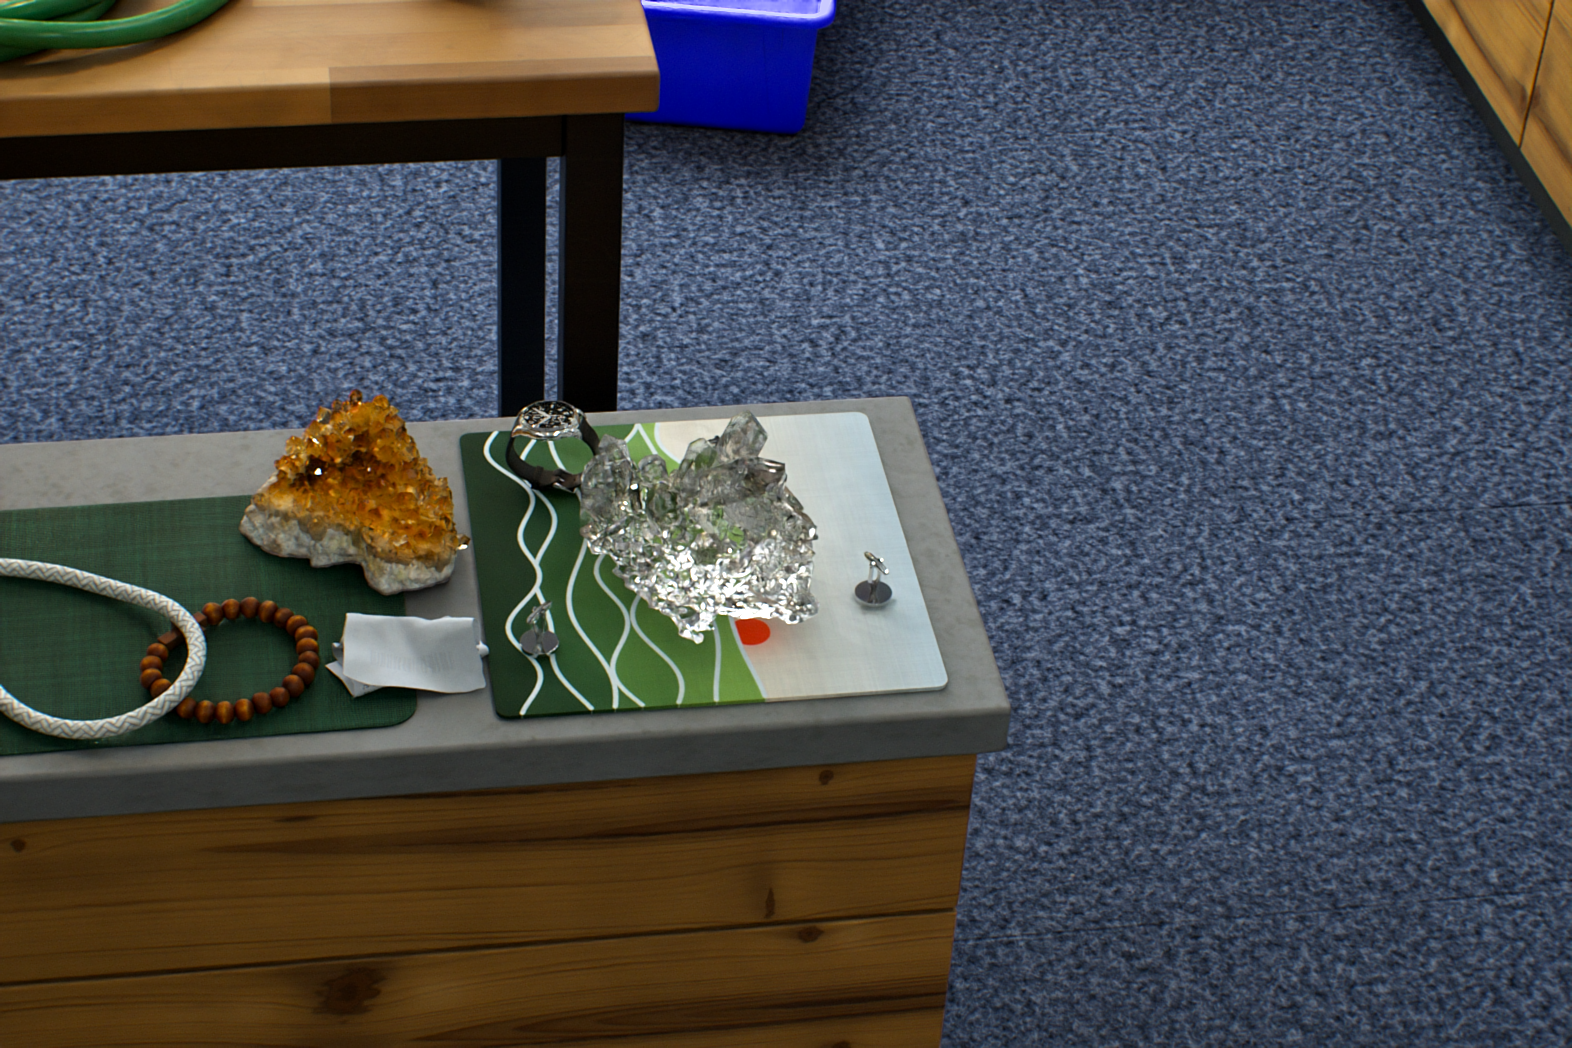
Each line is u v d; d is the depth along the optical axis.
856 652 1.426
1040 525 2.875
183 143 2.039
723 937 1.485
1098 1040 2.375
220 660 1.399
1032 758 2.623
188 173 3.266
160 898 1.408
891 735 1.403
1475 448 3.009
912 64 3.530
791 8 3.613
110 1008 1.447
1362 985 2.436
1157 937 2.465
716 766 1.397
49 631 1.408
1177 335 3.132
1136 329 3.136
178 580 1.441
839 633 1.436
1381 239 3.296
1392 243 3.291
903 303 3.149
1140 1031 2.385
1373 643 2.767
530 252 2.712
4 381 2.960
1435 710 2.700
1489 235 3.315
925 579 1.475
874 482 1.528
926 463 1.546
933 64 3.533
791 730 1.391
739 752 1.394
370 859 1.414
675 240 3.216
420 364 3.019
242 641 1.410
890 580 1.469
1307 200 3.349
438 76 2.010
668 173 3.318
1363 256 3.268
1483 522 2.916
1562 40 3.133
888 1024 1.544
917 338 3.101
